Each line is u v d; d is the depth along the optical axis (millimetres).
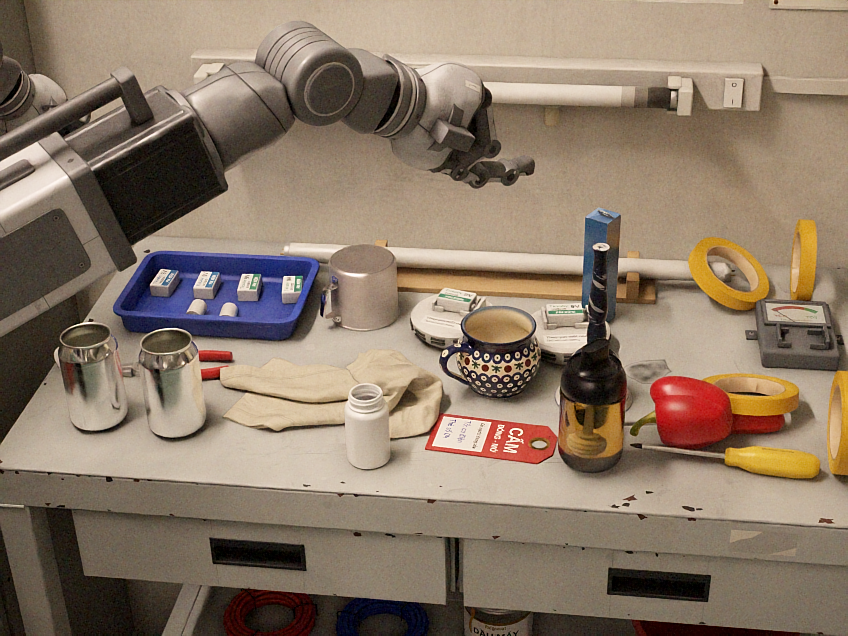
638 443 1487
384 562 1501
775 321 1672
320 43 1007
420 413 1541
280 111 1001
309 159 1871
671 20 1702
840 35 1682
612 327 1722
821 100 1728
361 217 1906
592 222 1659
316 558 1512
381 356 1633
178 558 1541
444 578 1501
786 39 1694
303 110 1013
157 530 1524
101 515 1524
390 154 1850
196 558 1537
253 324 1698
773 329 1664
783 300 1715
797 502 1417
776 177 1790
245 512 1484
